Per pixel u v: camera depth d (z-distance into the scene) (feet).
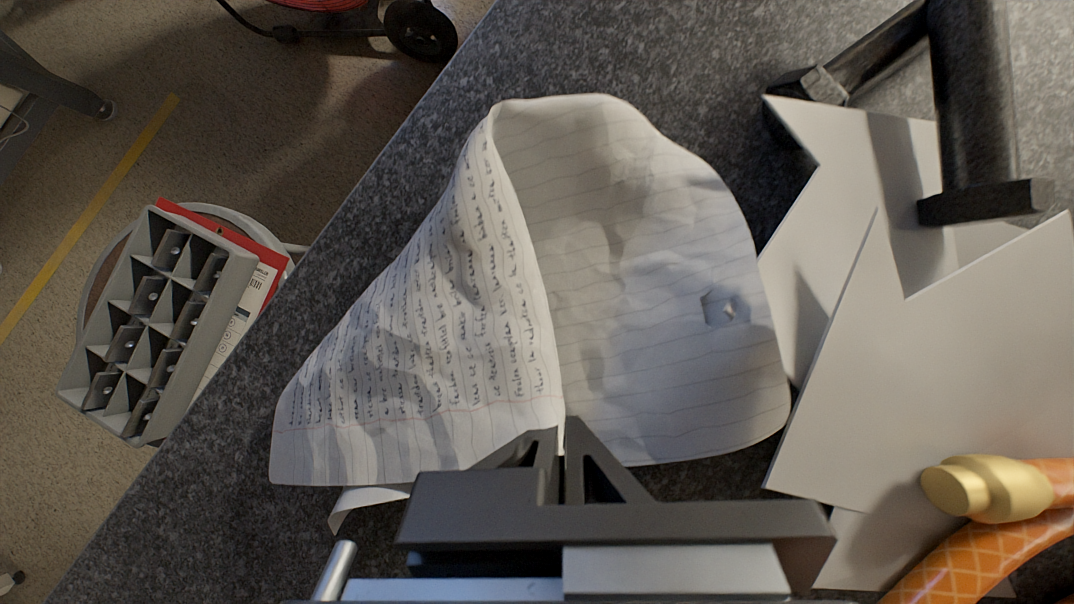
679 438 0.427
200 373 1.770
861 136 0.489
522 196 0.531
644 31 0.621
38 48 4.803
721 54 0.603
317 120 4.252
